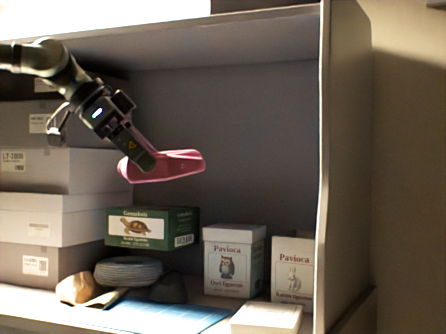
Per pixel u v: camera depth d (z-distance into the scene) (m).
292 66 1.384
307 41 1.161
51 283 1.305
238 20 1.010
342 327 0.978
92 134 1.352
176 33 1.105
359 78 1.153
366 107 1.233
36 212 1.302
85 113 0.826
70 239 1.300
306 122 1.371
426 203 1.285
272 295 1.172
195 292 1.303
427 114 1.281
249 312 1.028
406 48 1.298
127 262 1.430
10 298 1.223
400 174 1.308
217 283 1.266
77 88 0.843
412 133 1.295
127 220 1.301
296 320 0.991
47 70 0.828
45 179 1.303
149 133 1.563
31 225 1.308
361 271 1.223
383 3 1.318
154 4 1.584
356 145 1.140
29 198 1.304
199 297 1.256
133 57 1.370
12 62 0.820
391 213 1.318
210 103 1.481
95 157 1.357
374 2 1.327
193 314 1.105
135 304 1.175
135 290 1.315
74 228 1.312
